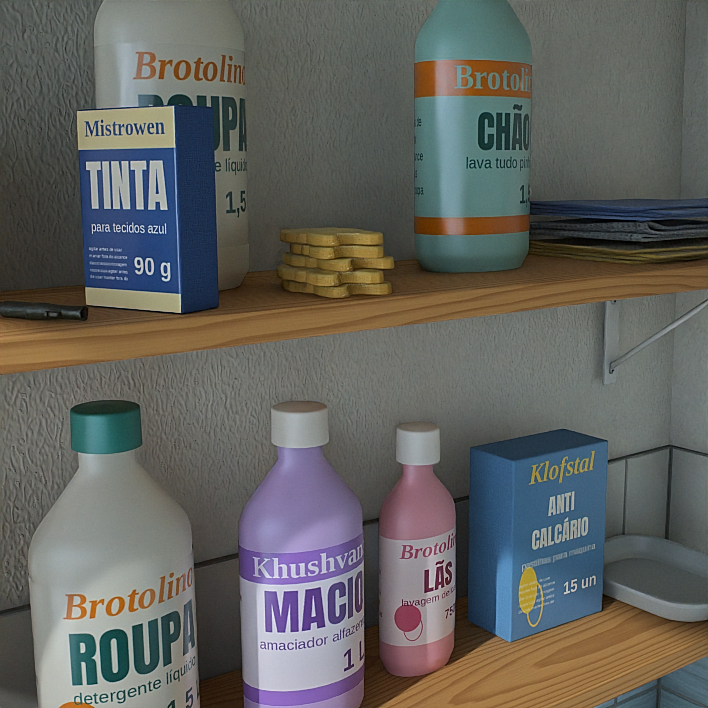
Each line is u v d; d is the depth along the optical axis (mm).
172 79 696
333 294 701
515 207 864
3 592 801
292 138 896
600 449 999
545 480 964
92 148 647
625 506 1213
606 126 1120
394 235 974
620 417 1197
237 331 638
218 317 629
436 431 888
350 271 713
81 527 688
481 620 998
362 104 934
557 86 1070
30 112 764
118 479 707
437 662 913
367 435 987
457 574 1069
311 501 786
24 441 795
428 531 885
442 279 806
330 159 922
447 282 786
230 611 914
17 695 810
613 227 936
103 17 691
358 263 725
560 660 933
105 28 690
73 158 788
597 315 1151
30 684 815
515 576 960
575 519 994
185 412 872
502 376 1079
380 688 887
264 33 867
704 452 1218
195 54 702
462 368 1045
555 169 1084
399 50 949
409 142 970
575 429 1155
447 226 843
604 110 1115
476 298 747
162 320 609
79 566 682
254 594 788
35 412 797
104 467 704
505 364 1079
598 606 1029
